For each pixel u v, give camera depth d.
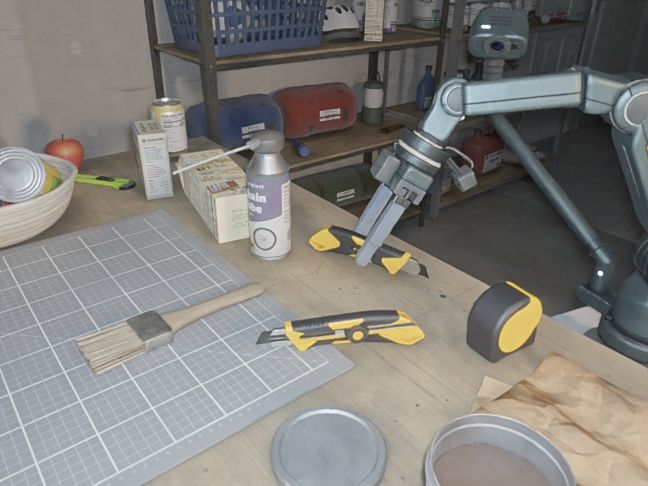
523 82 0.590
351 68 2.749
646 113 0.584
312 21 2.039
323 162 2.245
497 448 0.404
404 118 3.145
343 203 2.762
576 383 0.523
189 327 0.607
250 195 0.714
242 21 1.844
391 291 0.686
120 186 0.960
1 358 0.555
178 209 0.892
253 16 1.863
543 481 0.380
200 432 0.475
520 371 0.558
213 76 1.784
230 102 2.164
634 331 0.717
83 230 0.811
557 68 4.006
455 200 2.975
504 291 0.559
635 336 0.722
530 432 0.386
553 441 0.452
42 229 0.778
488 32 0.836
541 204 3.152
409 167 0.656
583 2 3.890
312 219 0.867
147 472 0.437
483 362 0.569
